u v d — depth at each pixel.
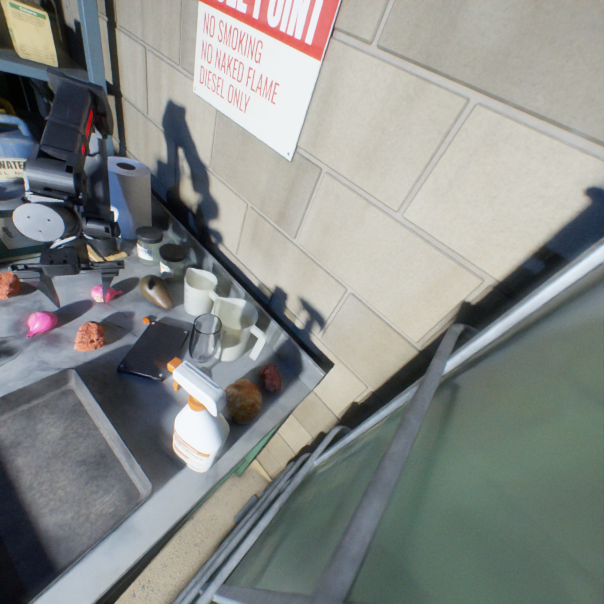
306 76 0.502
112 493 0.427
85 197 0.484
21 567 0.346
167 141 0.886
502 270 0.411
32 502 0.389
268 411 0.629
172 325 0.696
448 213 0.432
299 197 0.614
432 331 0.522
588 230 0.339
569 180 0.335
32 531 0.370
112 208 0.791
